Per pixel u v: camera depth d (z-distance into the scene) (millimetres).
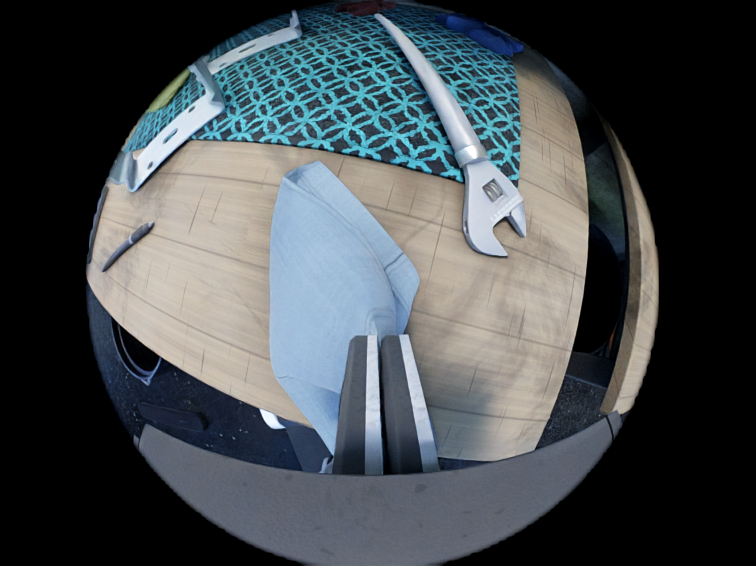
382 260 201
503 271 207
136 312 212
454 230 210
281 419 854
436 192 212
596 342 673
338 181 213
